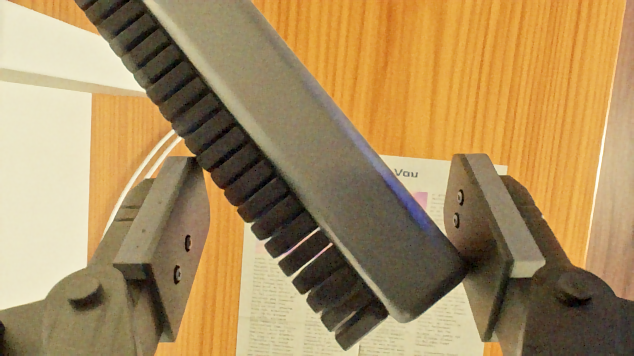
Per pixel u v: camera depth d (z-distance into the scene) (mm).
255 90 101
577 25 364
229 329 404
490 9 366
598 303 69
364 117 379
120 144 389
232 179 102
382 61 373
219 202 391
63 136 351
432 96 375
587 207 379
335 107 101
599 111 371
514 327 79
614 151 1099
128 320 68
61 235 360
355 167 98
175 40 105
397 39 371
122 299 72
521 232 84
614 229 1120
